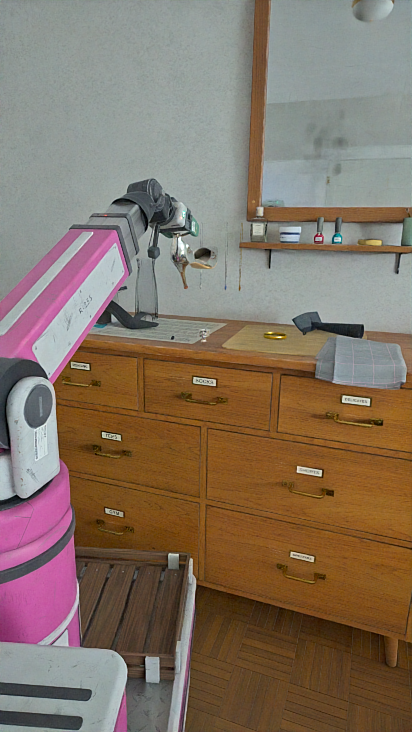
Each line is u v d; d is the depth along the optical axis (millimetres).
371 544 1185
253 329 1450
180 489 1339
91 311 807
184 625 1106
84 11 1559
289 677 1256
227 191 1547
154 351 1237
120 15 1524
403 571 1174
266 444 1214
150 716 896
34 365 645
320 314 1544
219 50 1450
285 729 1124
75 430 1414
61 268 781
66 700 461
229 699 1194
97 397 1357
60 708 453
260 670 1275
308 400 1148
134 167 1633
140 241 1694
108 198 1694
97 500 1453
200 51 1469
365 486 1153
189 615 1138
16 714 444
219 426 1248
